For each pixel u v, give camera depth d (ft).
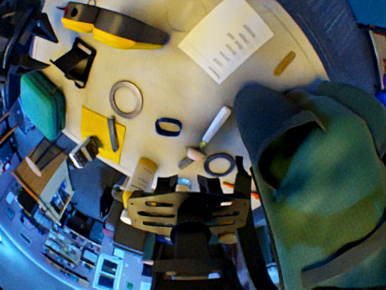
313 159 0.360
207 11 0.526
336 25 1.470
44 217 5.756
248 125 0.442
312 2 1.342
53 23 0.350
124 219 0.748
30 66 0.228
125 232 4.211
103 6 0.428
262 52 0.648
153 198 0.452
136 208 0.452
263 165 0.565
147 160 1.142
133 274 9.082
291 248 0.346
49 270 3.253
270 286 0.438
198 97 0.843
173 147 1.083
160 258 0.252
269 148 0.648
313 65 0.631
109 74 0.728
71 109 0.858
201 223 0.362
